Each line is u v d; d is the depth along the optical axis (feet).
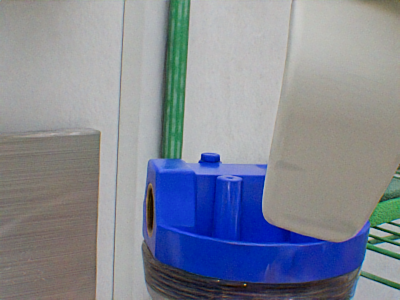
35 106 2.739
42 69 2.731
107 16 2.856
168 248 1.388
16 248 2.689
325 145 0.891
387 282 2.247
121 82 2.936
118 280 3.082
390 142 0.877
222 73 3.239
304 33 0.893
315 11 0.936
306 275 1.344
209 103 3.224
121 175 3.008
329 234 0.958
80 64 2.822
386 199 2.505
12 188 2.642
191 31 3.105
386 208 2.514
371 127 0.873
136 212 3.089
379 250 2.264
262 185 1.469
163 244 1.397
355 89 0.867
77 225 2.829
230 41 3.237
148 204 1.530
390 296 4.253
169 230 1.379
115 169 2.994
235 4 3.220
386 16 0.962
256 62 3.345
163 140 3.052
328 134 0.884
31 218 2.707
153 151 3.090
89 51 2.836
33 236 2.723
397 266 4.243
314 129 0.885
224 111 3.281
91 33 2.828
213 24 3.167
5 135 2.606
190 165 1.517
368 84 0.868
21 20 2.647
